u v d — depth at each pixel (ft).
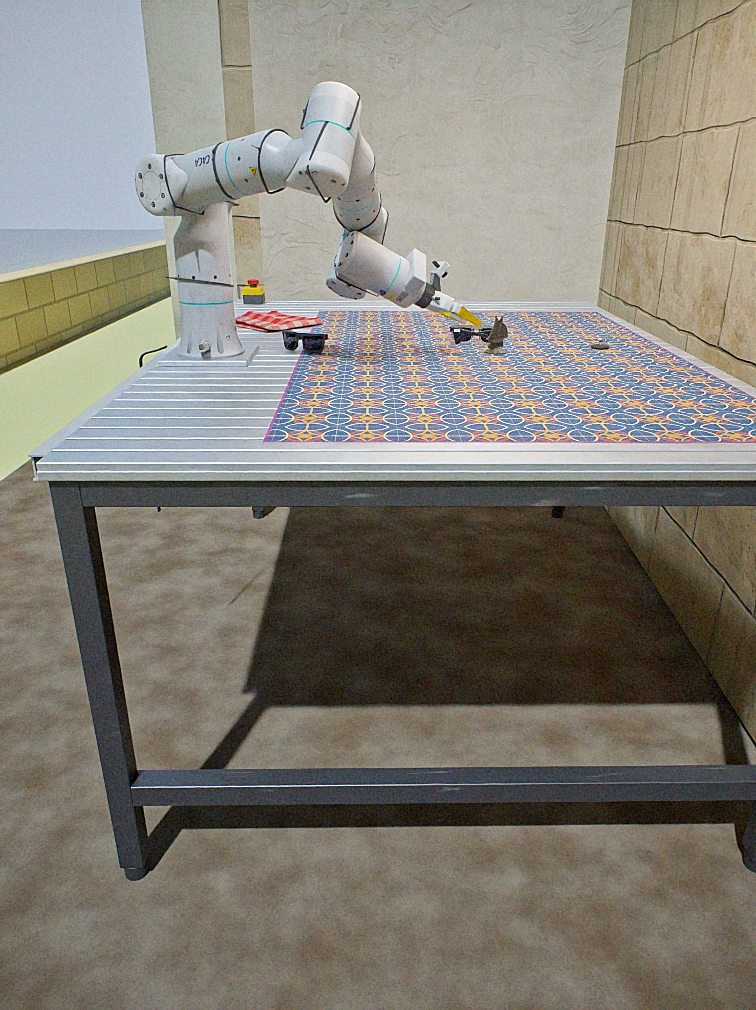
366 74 9.772
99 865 4.878
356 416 4.390
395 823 5.219
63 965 4.249
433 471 3.669
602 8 9.441
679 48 7.776
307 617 7.721
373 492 3.739
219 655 7.082
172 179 4.960
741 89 6.343
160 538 9.437
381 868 4.872
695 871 4.868
